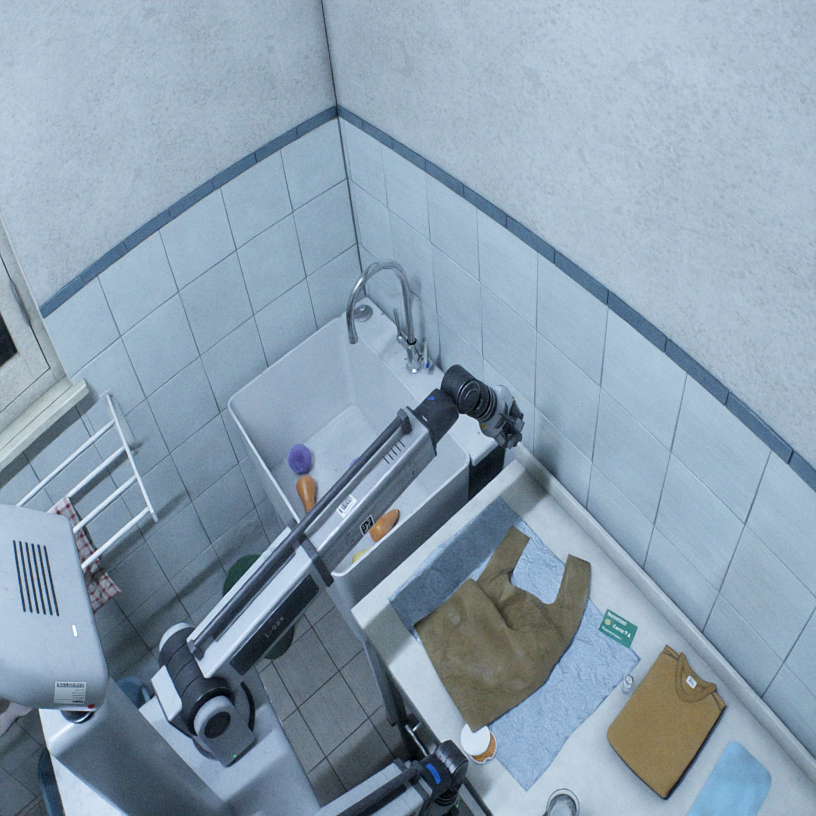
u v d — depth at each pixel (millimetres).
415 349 1920
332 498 1115
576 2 937
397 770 1093
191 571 2261
